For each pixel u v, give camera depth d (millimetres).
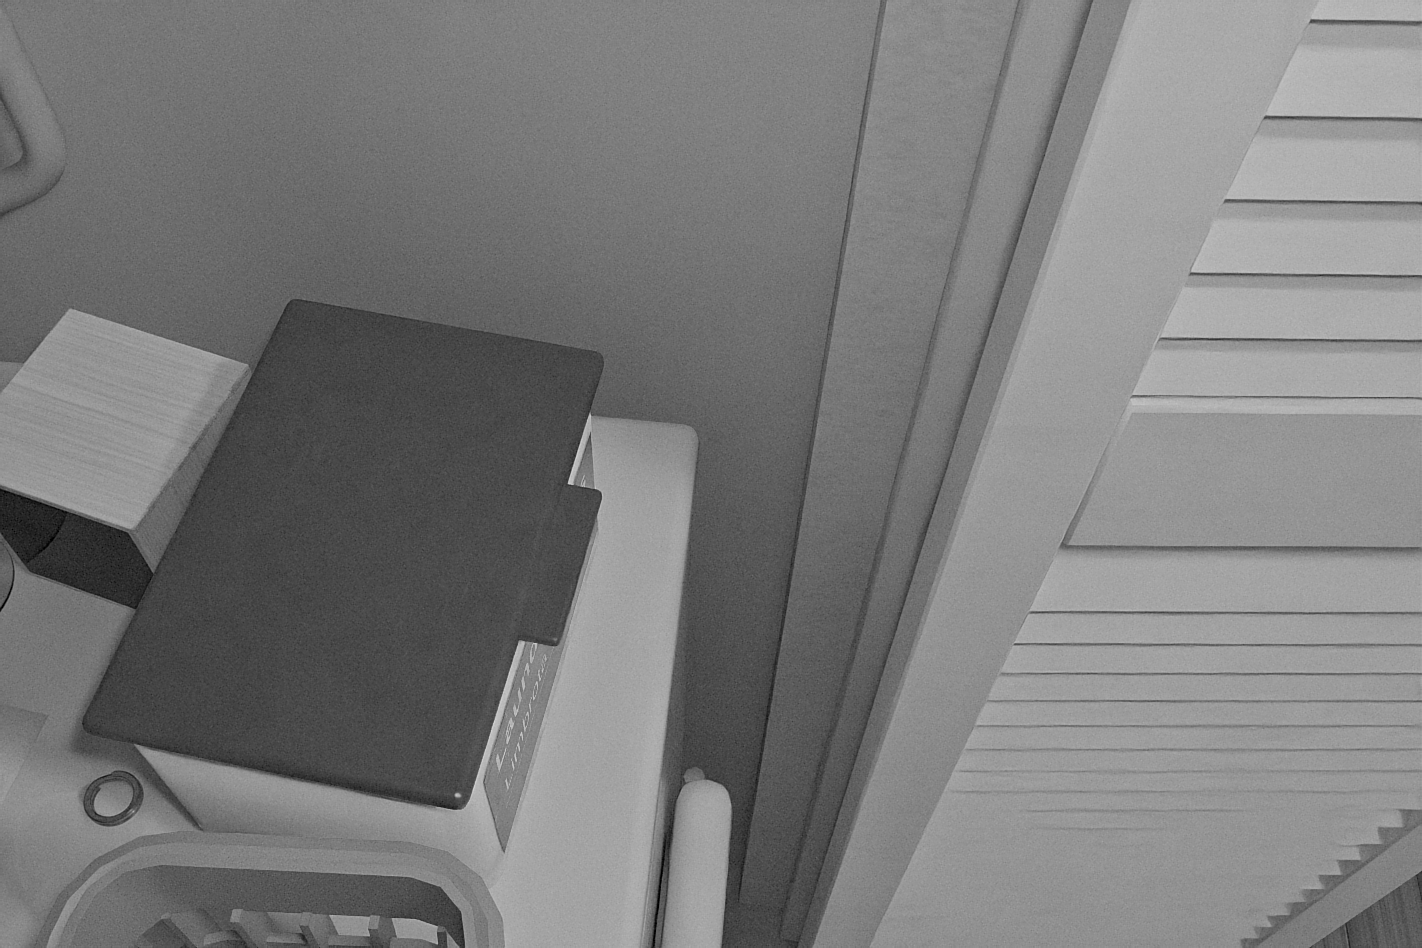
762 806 1175
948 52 511
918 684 632
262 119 625
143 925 377
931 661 613
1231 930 1008
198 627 427
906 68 519
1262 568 573
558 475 464
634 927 494
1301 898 937
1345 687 657
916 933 1001
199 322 753
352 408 476
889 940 1024
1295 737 707
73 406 514
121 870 359
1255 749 728
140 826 507
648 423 619
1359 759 733
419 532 449
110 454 502
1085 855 856
